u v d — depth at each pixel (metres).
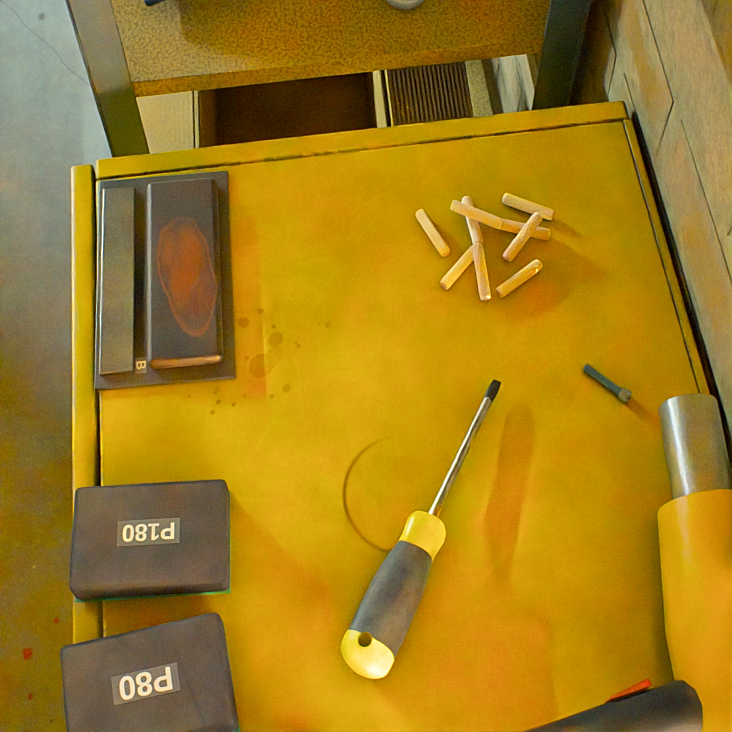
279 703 0.696
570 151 0.882
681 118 0.806
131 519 0.725
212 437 0.776
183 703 0.673
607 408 0.783
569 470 0.762
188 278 0.819
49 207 1.964
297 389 0.792
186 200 0.851
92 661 0.684
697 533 0.672
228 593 0.727
